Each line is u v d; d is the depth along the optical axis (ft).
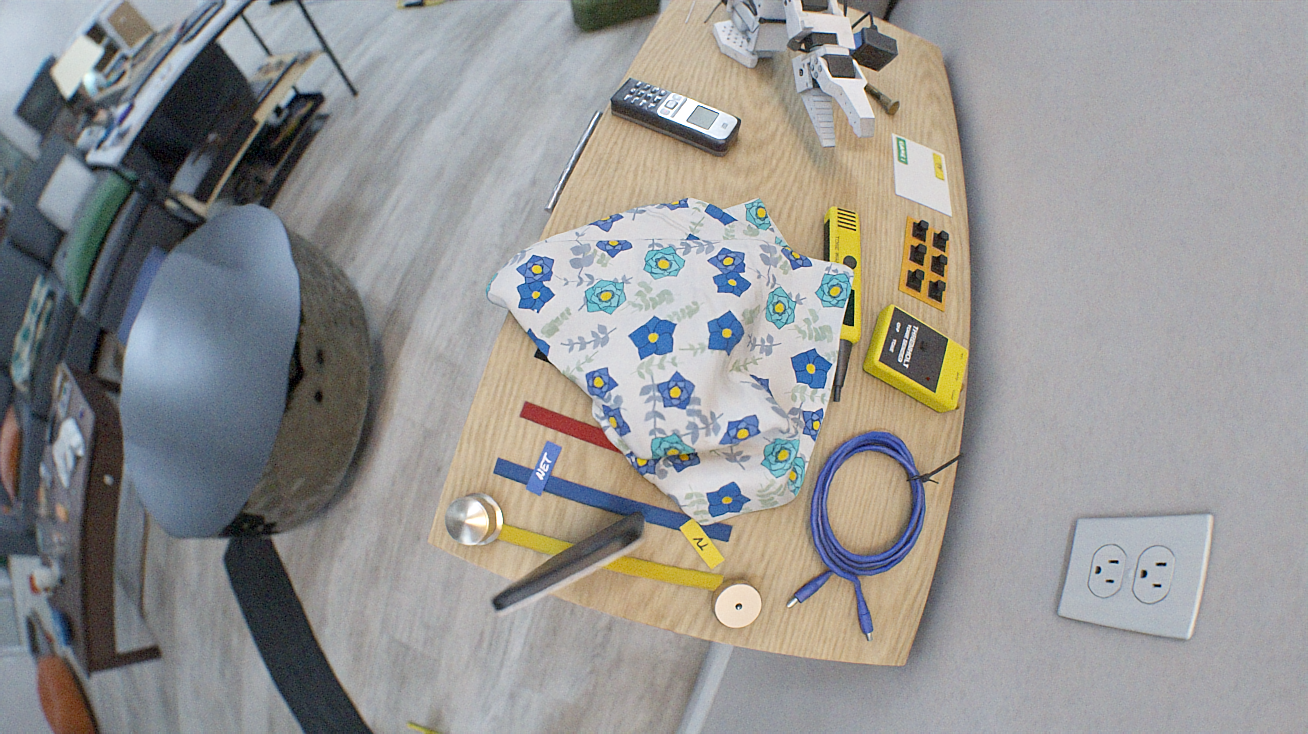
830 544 1.055
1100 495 0.618
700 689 2.844
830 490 1.133
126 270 2.870
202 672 2.518
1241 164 0.257
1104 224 0.737
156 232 3.235
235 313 2.293
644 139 1.428
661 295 1.152
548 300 1.179
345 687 2.797
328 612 3.009
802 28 1.064
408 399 3.603
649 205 1.298
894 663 0.988
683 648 3.120
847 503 1.123
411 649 2.992
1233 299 0.322
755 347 1.215
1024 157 1.126
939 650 0.942
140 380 2.105
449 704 2.864
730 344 1.085
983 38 1.384
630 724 2.905
